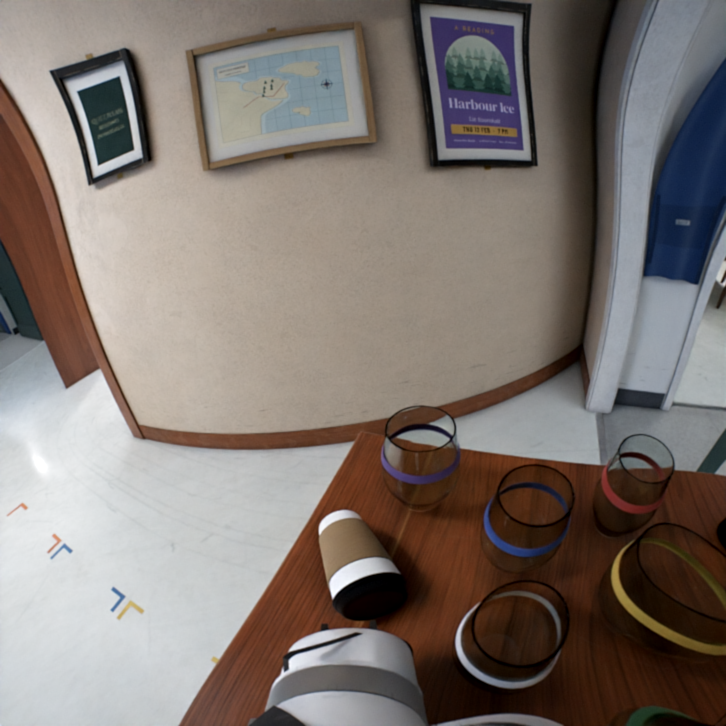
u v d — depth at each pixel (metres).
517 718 0.069
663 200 1.097
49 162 1.118
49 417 2.157
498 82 1.073
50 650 0.898
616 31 1.079
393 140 1.137
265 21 0.859
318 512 0.417
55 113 1.003
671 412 1.530
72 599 1.034
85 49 0.884
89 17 0.843
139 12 0.828
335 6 0.857
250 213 1.214
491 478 0.426
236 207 1.200
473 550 0.348
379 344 1.521
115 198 1.171
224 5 0.825
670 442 1.368
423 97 1.054
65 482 1.600
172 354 1.526
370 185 1.207
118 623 0.967
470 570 0.329
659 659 0.214
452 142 1.160
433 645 0.264
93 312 1.497
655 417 1.534
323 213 1.237
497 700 0.209
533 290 1.602
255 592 1.131
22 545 1.238
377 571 0.283
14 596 1.051
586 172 1.462
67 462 1.742
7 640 0.936
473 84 1.061
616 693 0.202
